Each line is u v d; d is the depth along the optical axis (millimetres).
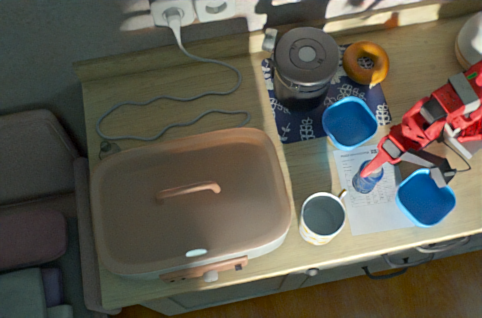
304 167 1003
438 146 1018
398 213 968
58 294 1226
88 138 1027
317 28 1063
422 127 811
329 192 984
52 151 1205
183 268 841
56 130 1148
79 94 1145
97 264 1169
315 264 936
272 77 1073
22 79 1046
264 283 1393
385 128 1033
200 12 903
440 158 802
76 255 1294
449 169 787
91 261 1156
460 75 788
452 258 1783
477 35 992
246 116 1043
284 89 983
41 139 1153
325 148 1017
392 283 1752
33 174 1280
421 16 1102
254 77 1076
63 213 1375
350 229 958
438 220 931
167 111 1048
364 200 977
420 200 972
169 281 884
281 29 1048
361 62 1086
